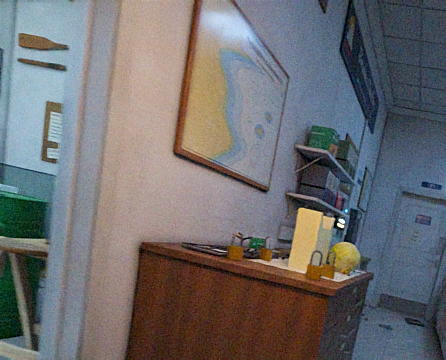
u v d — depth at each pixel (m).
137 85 1.293
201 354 1.495
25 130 4.175
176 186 1.614
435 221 6.557
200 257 1.436
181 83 1.495
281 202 2.791
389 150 6.444
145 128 1.373
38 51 4.037
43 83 4.071
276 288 1.410
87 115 1.206
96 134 1.209
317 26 2.659
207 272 1.449
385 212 6.578
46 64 3.962
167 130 1.483
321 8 2.652
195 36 1.476
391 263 6.771
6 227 2.302
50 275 1.300
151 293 1.500
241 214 2.237
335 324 1.659
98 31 1.167
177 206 1.652
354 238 5.561
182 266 1.464
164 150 1.493
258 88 2.035
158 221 1.558
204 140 1.688
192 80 1.519
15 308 2.457
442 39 4.067
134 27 1.210
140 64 1.284
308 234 1.641
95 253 1.275
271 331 1.433
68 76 1.201
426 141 6.326
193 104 1.559
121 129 1.256
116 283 1.417
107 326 1.425
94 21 1.165
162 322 1.507
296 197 2.882
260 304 1.428
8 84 4.128
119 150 1.269
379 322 5.630
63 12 3.936
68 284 1.292
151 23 1.287
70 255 1.277
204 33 1.521
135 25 1.212
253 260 1.648
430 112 6.169
